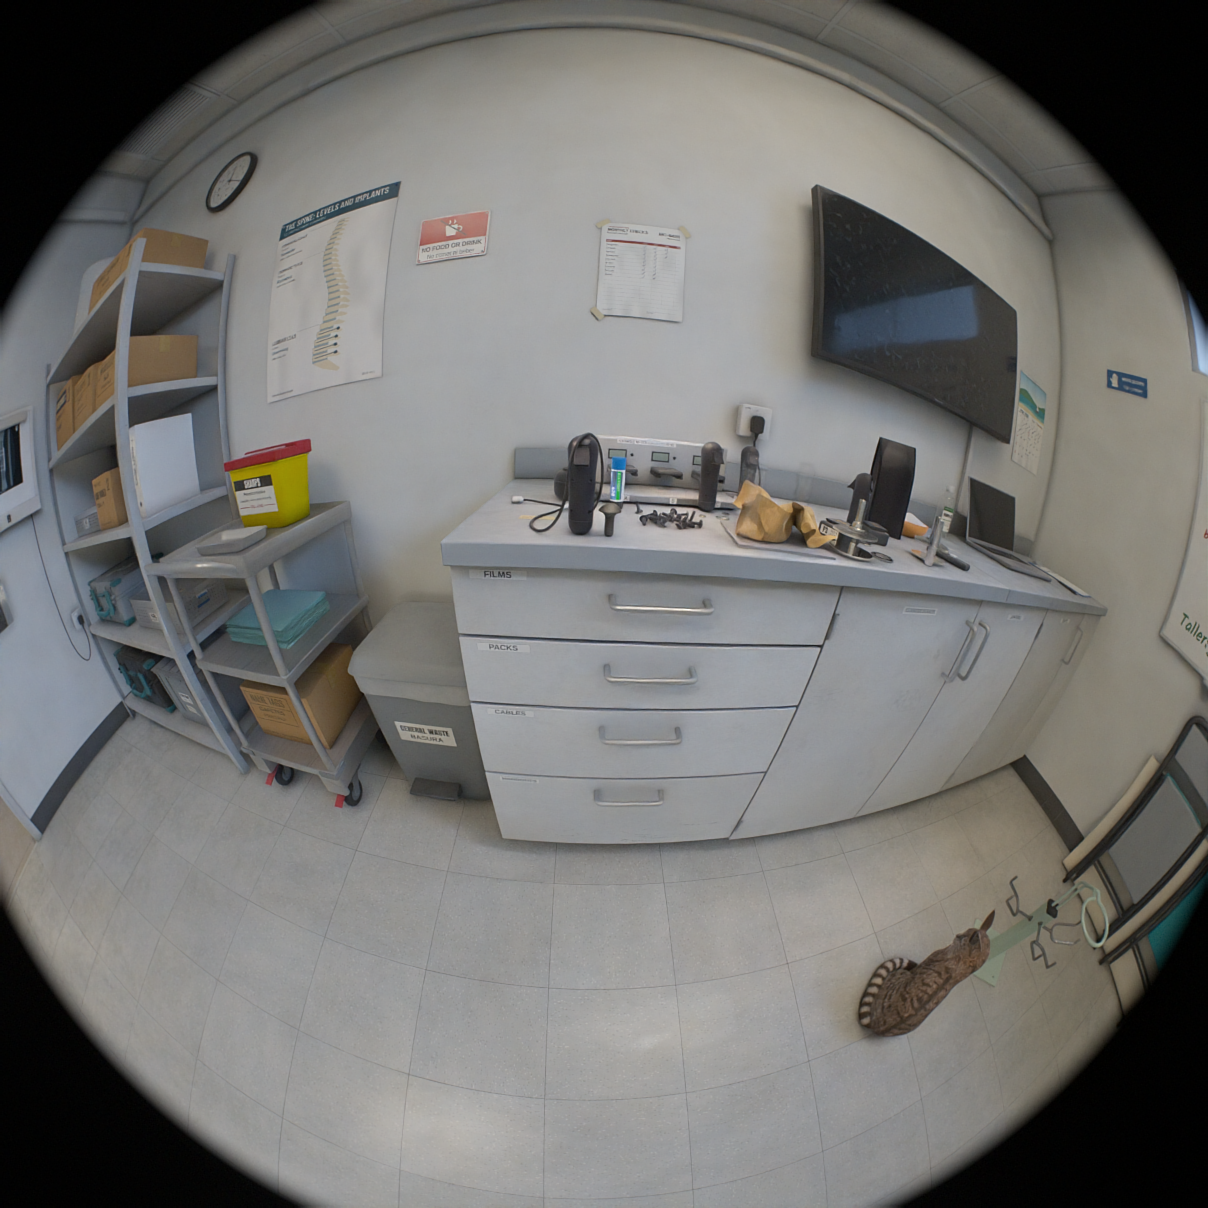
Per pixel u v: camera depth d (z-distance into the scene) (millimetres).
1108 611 584
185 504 696
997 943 380
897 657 623
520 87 354
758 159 499
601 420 909
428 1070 348
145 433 498
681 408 893
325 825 893
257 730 896
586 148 513
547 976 631
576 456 468
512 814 817
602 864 937
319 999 417
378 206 547
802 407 876
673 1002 572
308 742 899
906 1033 296
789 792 810
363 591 1047
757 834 906
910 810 1000
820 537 566
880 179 444
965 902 604
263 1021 278
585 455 468
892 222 491
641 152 520
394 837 923
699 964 661
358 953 576
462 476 966
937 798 1017
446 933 696
